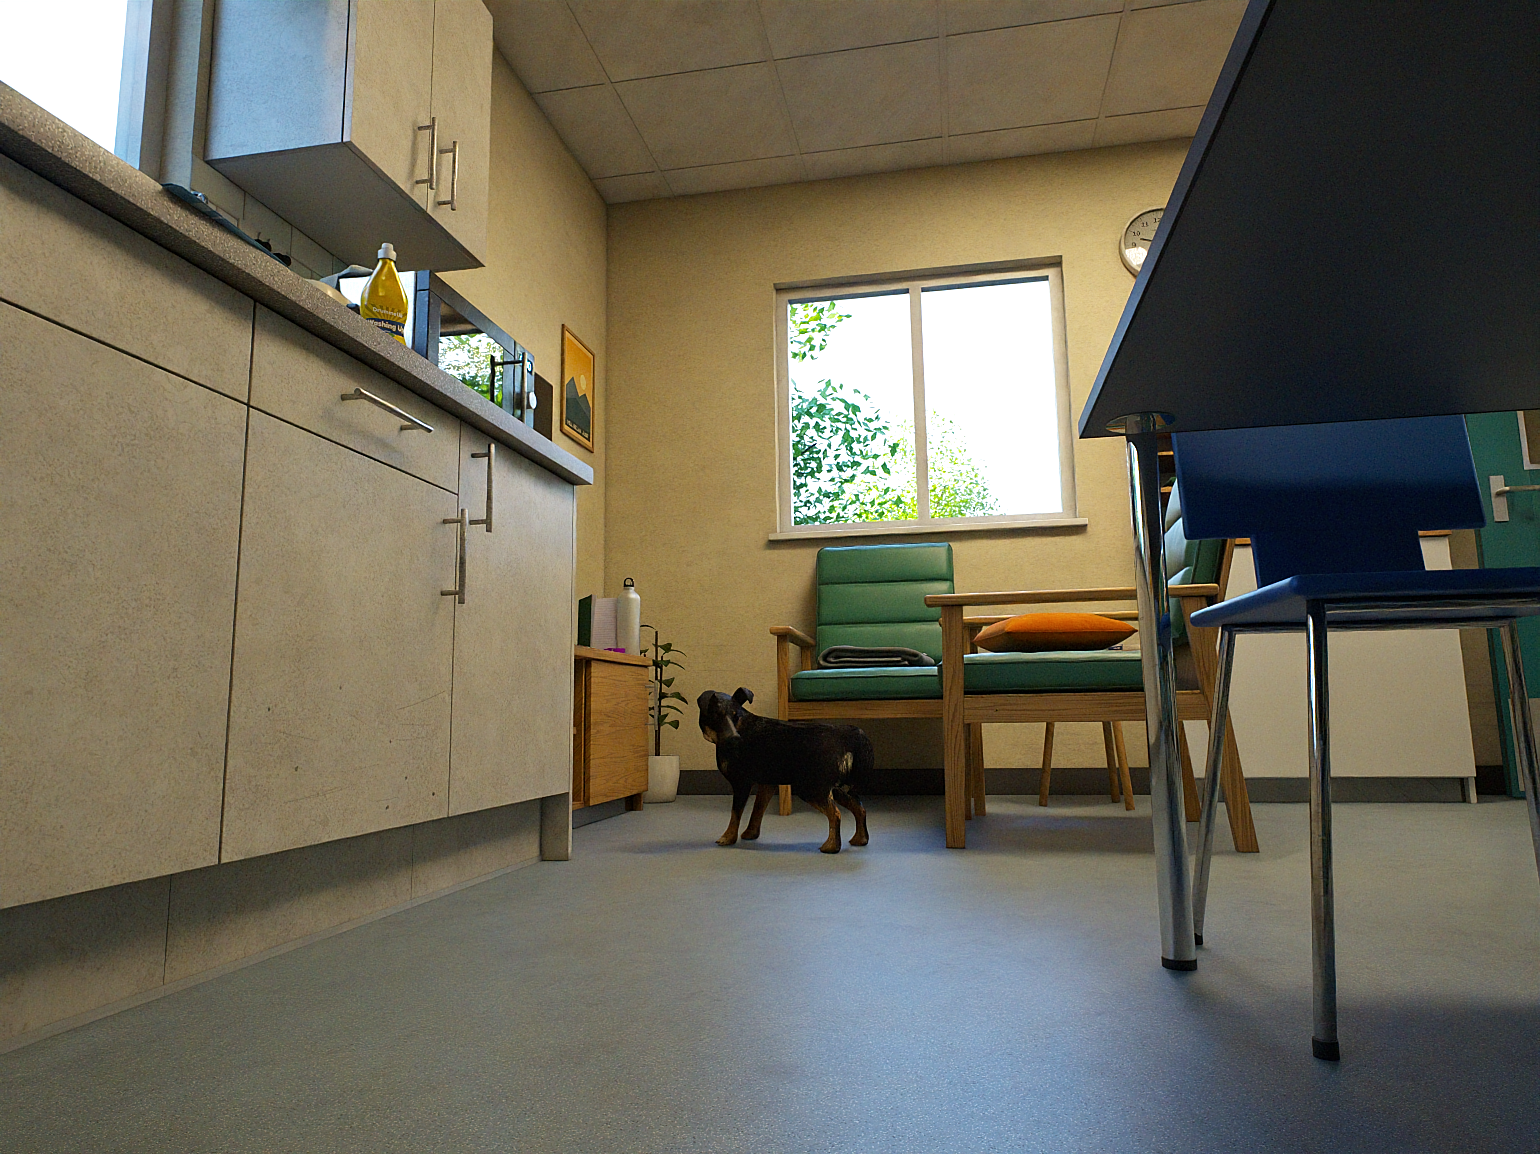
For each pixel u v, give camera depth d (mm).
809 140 3949
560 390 3786
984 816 2991
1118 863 2046
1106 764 3691
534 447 2029
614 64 3469
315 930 1446
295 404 1353
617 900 1726
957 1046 948
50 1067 931
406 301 1694
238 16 2027
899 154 4059
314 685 1367
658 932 1467
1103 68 3534
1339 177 723
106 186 1013
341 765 1419
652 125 3832
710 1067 902
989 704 2338
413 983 1206
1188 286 906
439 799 1679
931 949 1335
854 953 1320
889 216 4158
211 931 1248
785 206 4253
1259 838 2396
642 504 4183
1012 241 4043
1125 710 2270
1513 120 655
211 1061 940
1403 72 603
